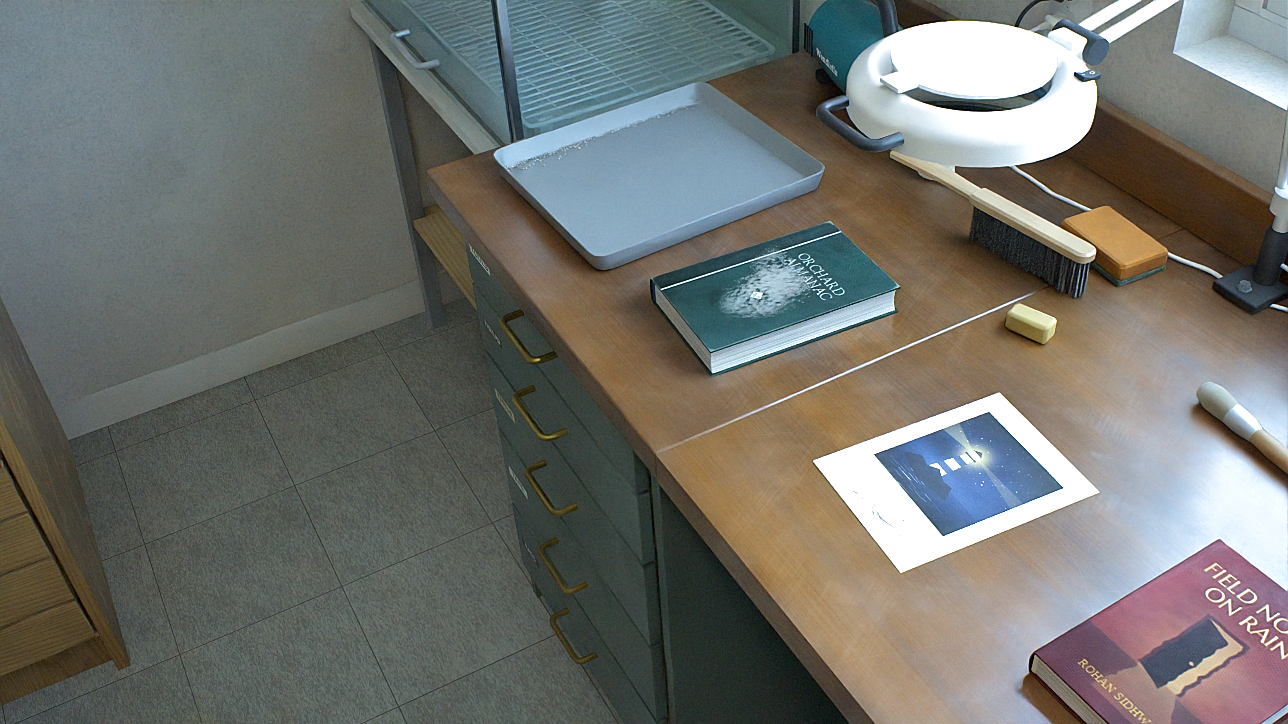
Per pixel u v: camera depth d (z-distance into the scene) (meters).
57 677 2.198
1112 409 1.282
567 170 1.691
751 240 1.547
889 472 1.232
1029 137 0.933
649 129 1.762
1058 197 1.574
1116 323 1.386
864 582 1.131
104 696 2.177
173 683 2.191
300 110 2.556
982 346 1.369
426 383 2.771
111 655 2.191
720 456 1.264
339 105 2.592
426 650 2.217
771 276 1.428
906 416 1.292
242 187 2.588
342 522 2.465
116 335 2.632
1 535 1.930
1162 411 1.275
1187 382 1.306
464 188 1.678
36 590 2.018
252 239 2.664
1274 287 1.399
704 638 1.661
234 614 2.303
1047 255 1.439
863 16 1.722
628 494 1.501
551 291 1.491
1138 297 1.418
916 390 1.321
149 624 2.296
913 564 1.142
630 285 1.491
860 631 1.090
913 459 1.243
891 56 0.999
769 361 1.371
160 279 2.611
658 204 1.615
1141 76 1.537
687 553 1.540
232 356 2.784
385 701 2.139
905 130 0.952
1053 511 1.181
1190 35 1.478
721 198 1.617
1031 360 1.347
